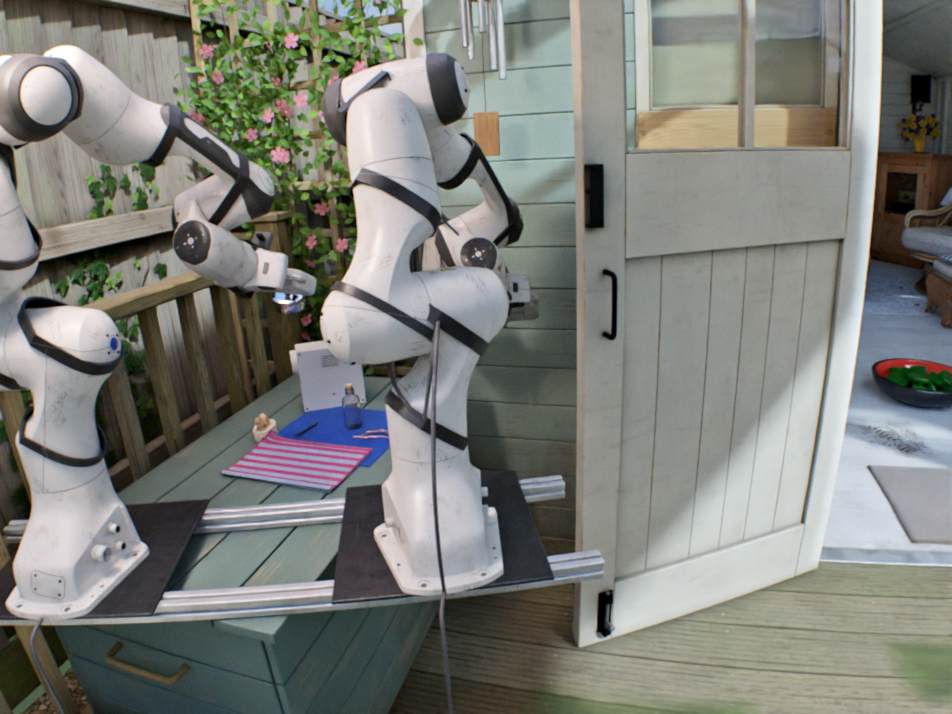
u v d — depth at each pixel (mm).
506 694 1279
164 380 1297
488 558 818
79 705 1241
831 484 1467
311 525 996
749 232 1177
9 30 1182
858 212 1244
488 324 803
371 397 1524
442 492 814
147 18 1567
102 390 1515
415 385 816
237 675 832
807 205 1199
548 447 1731
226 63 1607
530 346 1650
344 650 987
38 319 724
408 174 750
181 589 843
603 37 987
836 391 1375
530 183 1513
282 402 1525
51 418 744
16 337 713
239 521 986
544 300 1599
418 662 1382
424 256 1643
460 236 1156
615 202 1080
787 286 1258
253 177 980
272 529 988
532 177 1506
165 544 892
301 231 1695
